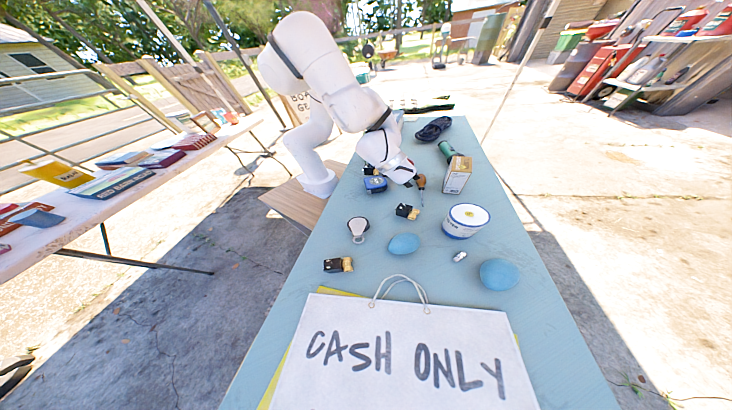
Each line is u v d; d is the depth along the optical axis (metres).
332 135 2.778
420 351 0.263
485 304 0.307
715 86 1.807
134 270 1.301
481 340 0.264
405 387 0.239
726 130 1.775
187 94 3.088
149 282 1.214
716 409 0.612
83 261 1.420
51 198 0.853
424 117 0.984
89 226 0.700
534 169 1.652
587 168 1.584
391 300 0.327
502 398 0.223
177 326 0.991
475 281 0.336
